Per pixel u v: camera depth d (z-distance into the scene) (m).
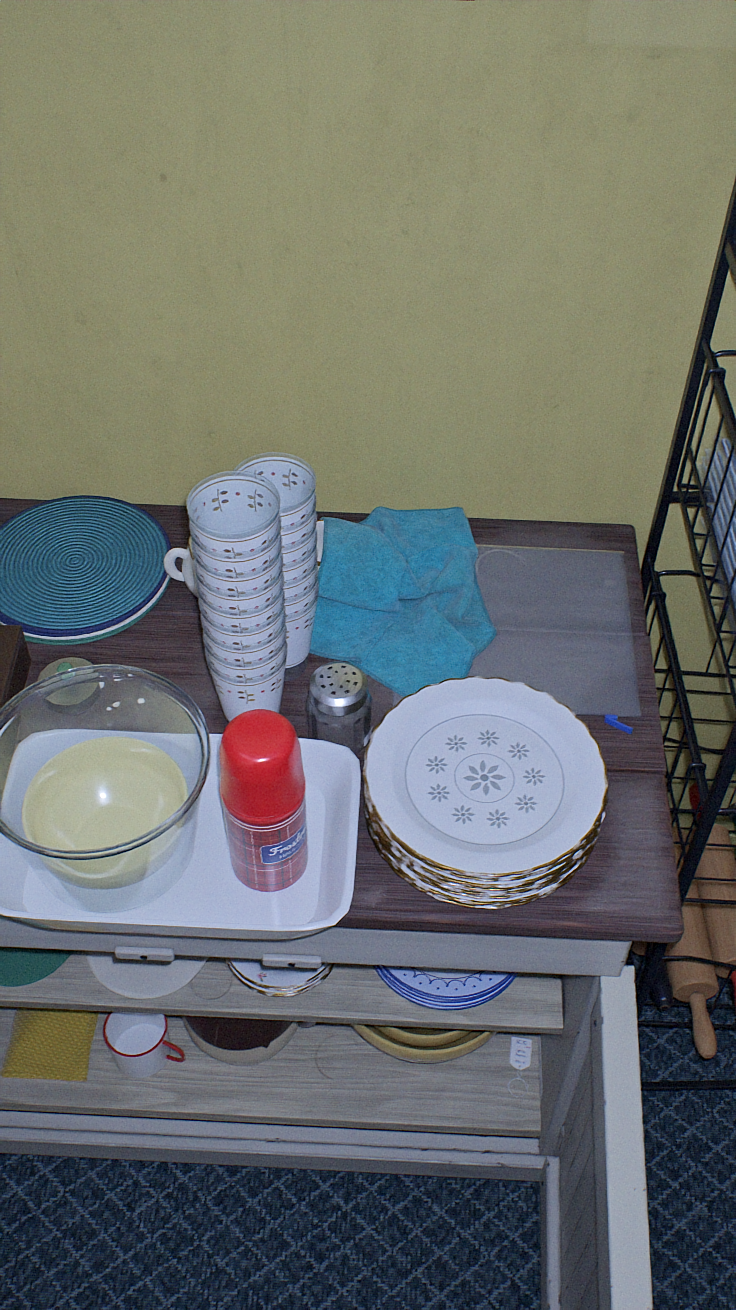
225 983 1.602
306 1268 1.723
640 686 1.380
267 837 1.129
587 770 1.217
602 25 1.132
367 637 1.408
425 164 1.237
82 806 1.229
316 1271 1.721
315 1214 1.768
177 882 1.207
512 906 1.204
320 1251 1.737
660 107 1.185
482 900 1.175
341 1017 1.576
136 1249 1.736
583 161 1.228
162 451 1.525
